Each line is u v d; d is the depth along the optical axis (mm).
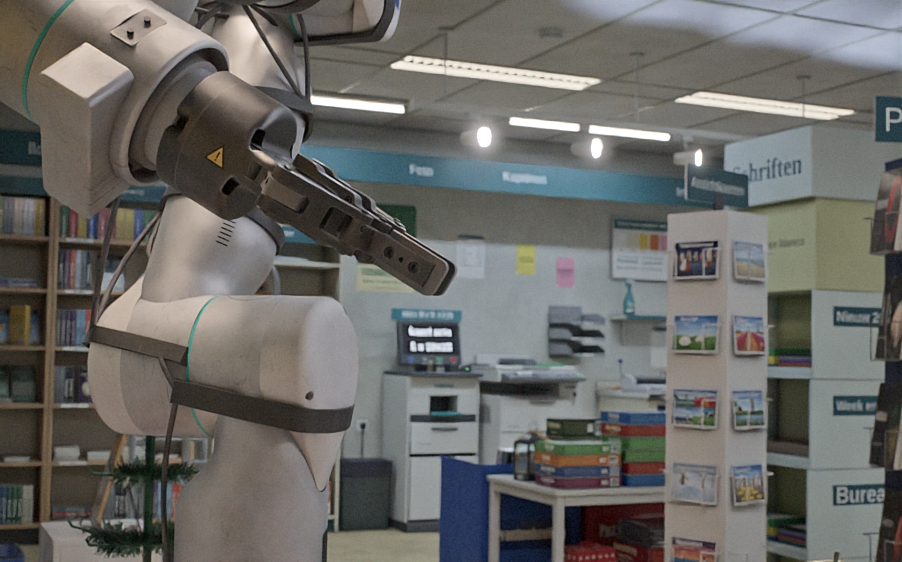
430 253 678
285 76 1122
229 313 990
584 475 4386
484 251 8604
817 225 4209
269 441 963
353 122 8214
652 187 8723
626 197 8631
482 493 4846
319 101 7237
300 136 1146
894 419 2614
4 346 6988
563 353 8577
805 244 4252
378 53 6298
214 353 973
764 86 6910
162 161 695
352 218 661
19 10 691
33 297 7345
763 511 3368
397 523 7871
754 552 3333
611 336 9006
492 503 4793
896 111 2675
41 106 673
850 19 5513
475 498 4891
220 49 722
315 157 7698
